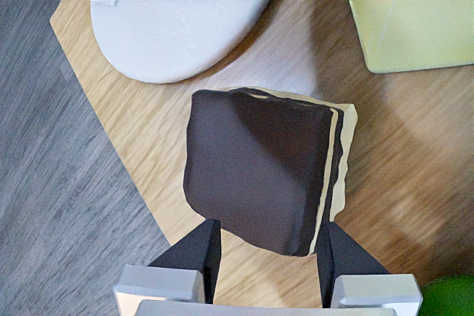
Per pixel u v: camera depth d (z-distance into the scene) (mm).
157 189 278
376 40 182
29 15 1755
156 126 278
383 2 166
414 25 167
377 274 111
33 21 1728
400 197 192
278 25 228
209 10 233
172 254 124
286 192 165
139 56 266
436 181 182
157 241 1277
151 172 281
